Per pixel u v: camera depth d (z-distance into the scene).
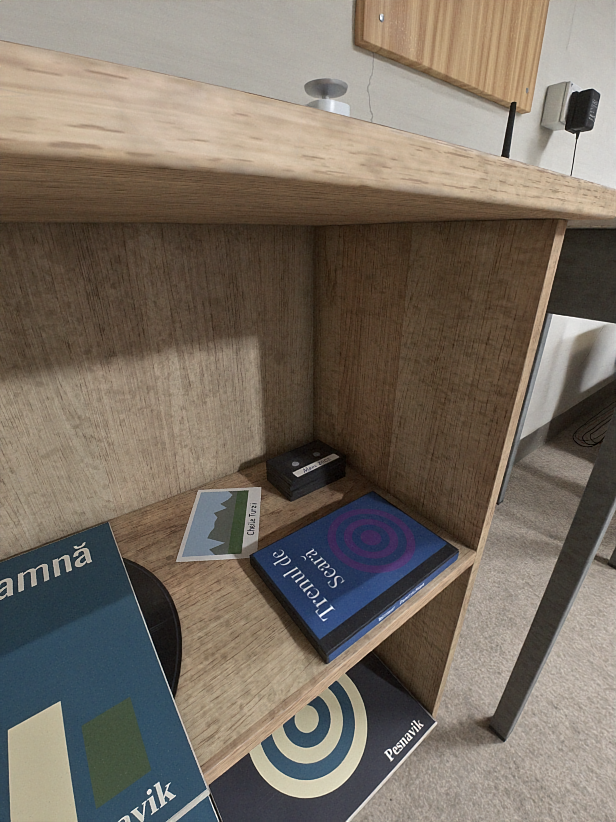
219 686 0.292
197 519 0.469
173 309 0.431
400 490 0.500
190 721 0.270
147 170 0.093
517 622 0.796
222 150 0.095
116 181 0.110
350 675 0.617
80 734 0.255
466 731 0.615
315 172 0.113
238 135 0.096
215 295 0.456
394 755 0.516
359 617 0.333
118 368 0.416
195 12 0.359
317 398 0.604
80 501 0.440
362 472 0.557
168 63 0.361
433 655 0.530
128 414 0.440
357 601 0.348
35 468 0.398
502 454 0.367
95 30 0.320
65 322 0.371
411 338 0.421
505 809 0.523
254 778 0.493
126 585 0.371
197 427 0.502
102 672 0.294
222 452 0.541
